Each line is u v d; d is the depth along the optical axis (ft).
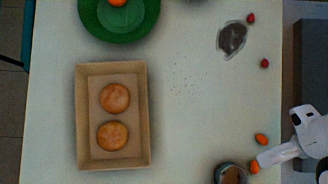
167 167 3.499
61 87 3.550
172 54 3.630
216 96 3.597
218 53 3.648
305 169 5.179
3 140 5.872
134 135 3.510
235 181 3.489
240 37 3.675
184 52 3.637
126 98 3.415
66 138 3.496
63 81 3.558
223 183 3.482
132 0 3.645
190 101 3.582
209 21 3.684
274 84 3.633
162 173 3.491
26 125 3.496
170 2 3.691
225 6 3.708
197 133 3.548
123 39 3.480
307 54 5.376
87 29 3.389
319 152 2.680
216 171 3.414
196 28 3.670
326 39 5.414
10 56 6.034
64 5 3.647
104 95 3.385
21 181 3.434
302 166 5.182
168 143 3.526
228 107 3.589
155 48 3.630
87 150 3.446
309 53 5.379
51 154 3.473
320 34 5.419
